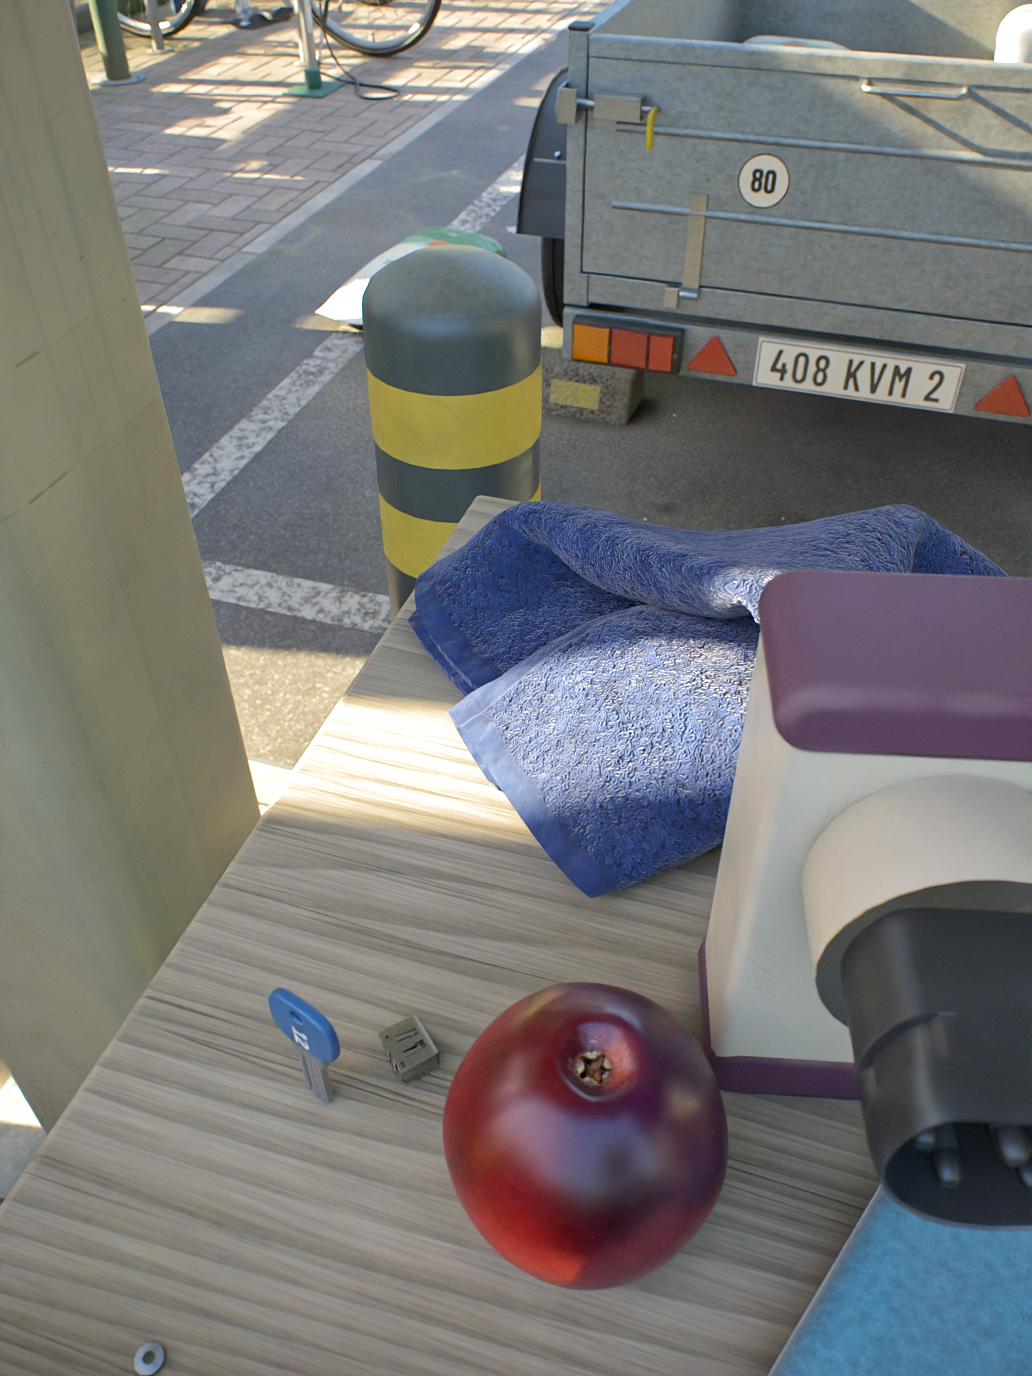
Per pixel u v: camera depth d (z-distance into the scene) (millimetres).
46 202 586
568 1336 282
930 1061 197
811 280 1839
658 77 1717
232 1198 308
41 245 589
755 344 1921
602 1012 276
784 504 2156
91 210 620
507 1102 265
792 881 265
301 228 3280
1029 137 1615
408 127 4052
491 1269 294
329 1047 297
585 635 435
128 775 771
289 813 414
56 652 673
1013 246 1709
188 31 5219
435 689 466
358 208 3406
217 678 860
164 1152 318
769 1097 330
